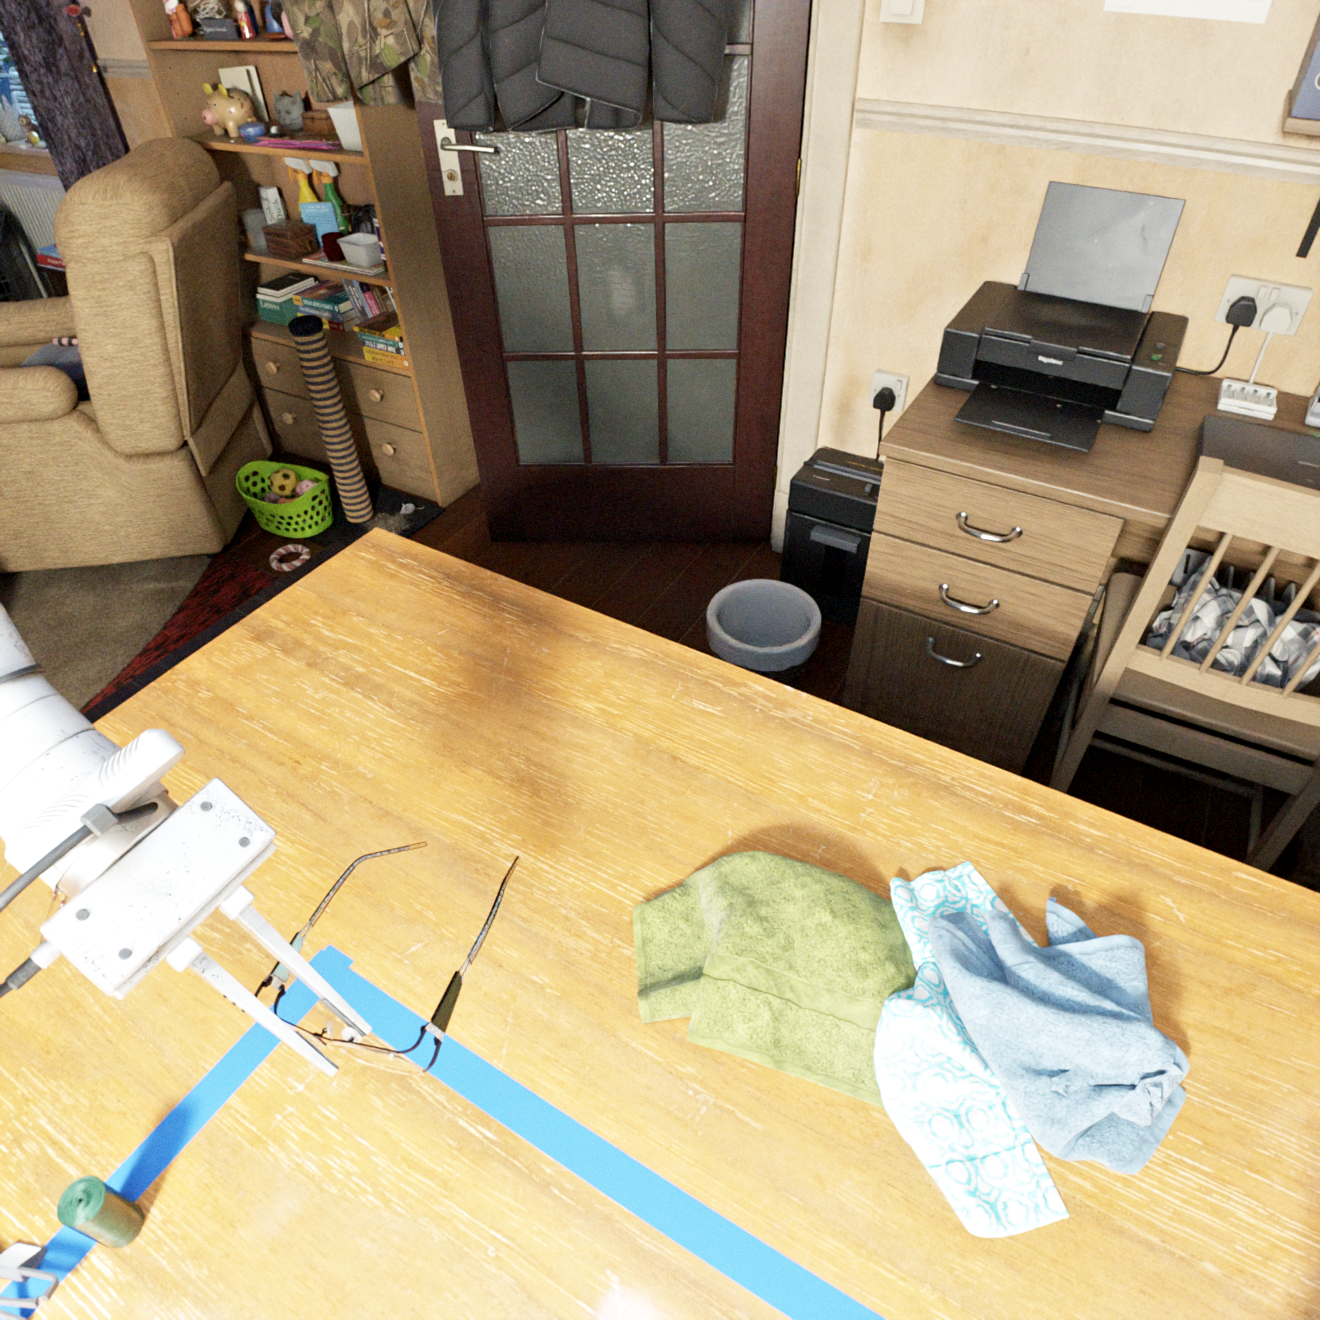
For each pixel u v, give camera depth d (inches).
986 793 32.81
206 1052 26.02
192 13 86.52
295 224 96.41
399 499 108.92
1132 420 58.72
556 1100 24.87
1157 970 27.28
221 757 35.04
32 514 90.54
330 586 43.44
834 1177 23.16
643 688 37.49
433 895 30.08
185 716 36.84
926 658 68.48
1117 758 75.62
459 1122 24.45
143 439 87.49
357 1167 23.57
